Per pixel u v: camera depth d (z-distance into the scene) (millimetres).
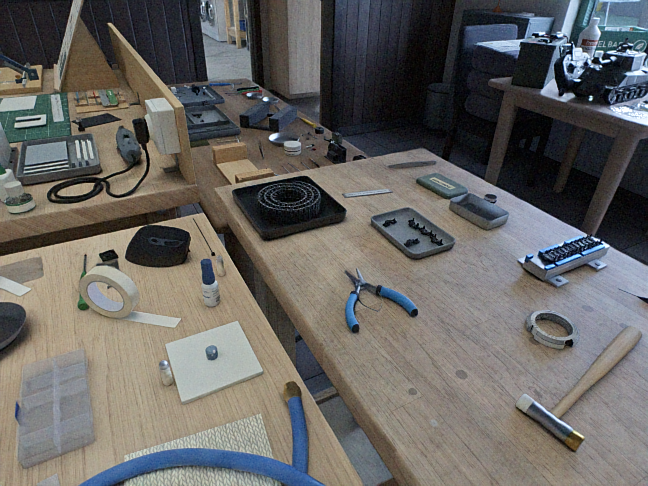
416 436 413
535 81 1986
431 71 3698
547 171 3067
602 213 1897
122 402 496
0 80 1458
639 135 1700
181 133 801
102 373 530
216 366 534
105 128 1129
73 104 1303
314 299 577
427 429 420
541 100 1913
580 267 650
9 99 1319
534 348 511
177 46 2689
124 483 416
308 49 4288
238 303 642
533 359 497
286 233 702
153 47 2630
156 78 950
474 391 458
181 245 702
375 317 550
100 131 1109
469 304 575
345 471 434
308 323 539
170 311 624
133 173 899
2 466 431
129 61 1297
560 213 2552
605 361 478
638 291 605
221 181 1105
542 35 2072
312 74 4441
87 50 1386
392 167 941
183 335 585
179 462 422
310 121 1529
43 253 739
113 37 1606
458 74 2602
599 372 466
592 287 610
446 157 2889
